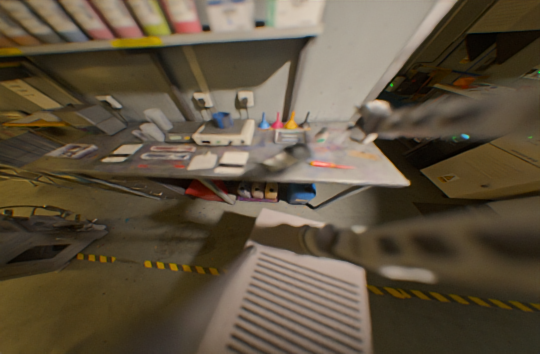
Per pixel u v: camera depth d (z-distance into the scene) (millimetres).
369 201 1282
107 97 774
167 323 76
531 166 833
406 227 181
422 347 673
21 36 421
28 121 853
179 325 82
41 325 790
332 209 1239
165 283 905
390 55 524
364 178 488
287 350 359
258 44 523
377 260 212
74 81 726
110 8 348
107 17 364
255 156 614
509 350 655
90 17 371
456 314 746
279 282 462
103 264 1003
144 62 613
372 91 651
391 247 205
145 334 68
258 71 611
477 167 1050
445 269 134
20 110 964
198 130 667
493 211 115
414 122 231
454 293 806
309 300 426
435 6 406
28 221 867
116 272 963
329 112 783
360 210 1220
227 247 1048
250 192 1287
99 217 1292
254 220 1197
